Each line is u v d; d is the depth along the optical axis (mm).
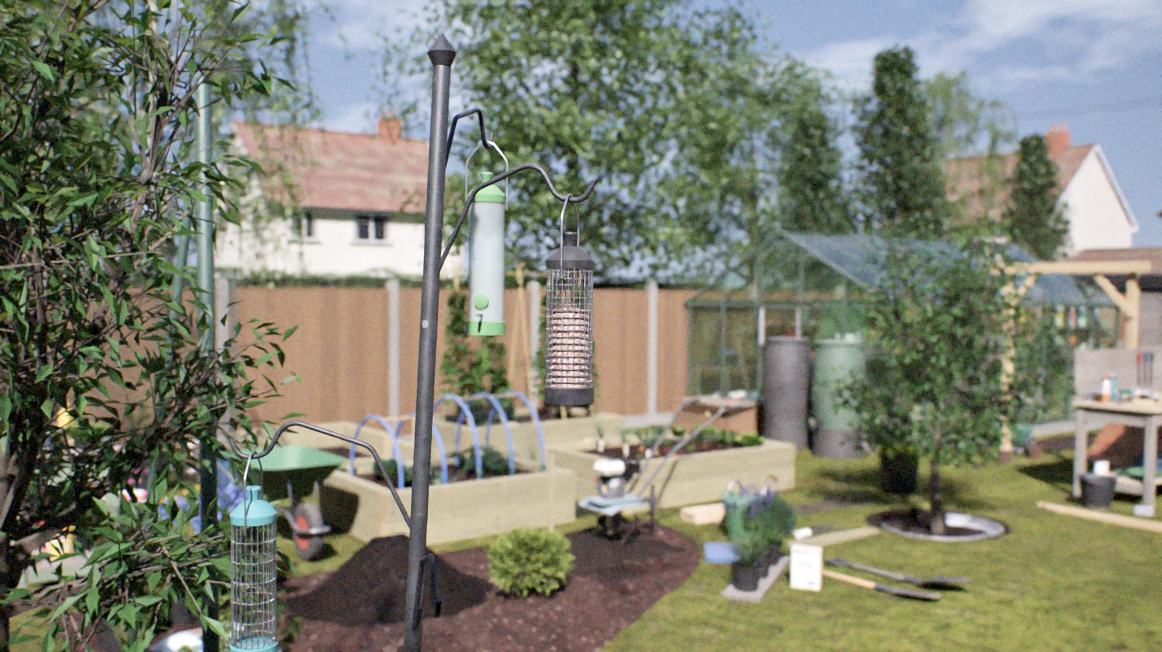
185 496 8941
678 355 14045
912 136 21545
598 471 7400
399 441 10718
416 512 1537
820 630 5513
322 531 6706
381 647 4860
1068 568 6830
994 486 9666
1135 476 8927
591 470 8721
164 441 2041
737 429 12464
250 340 10580
